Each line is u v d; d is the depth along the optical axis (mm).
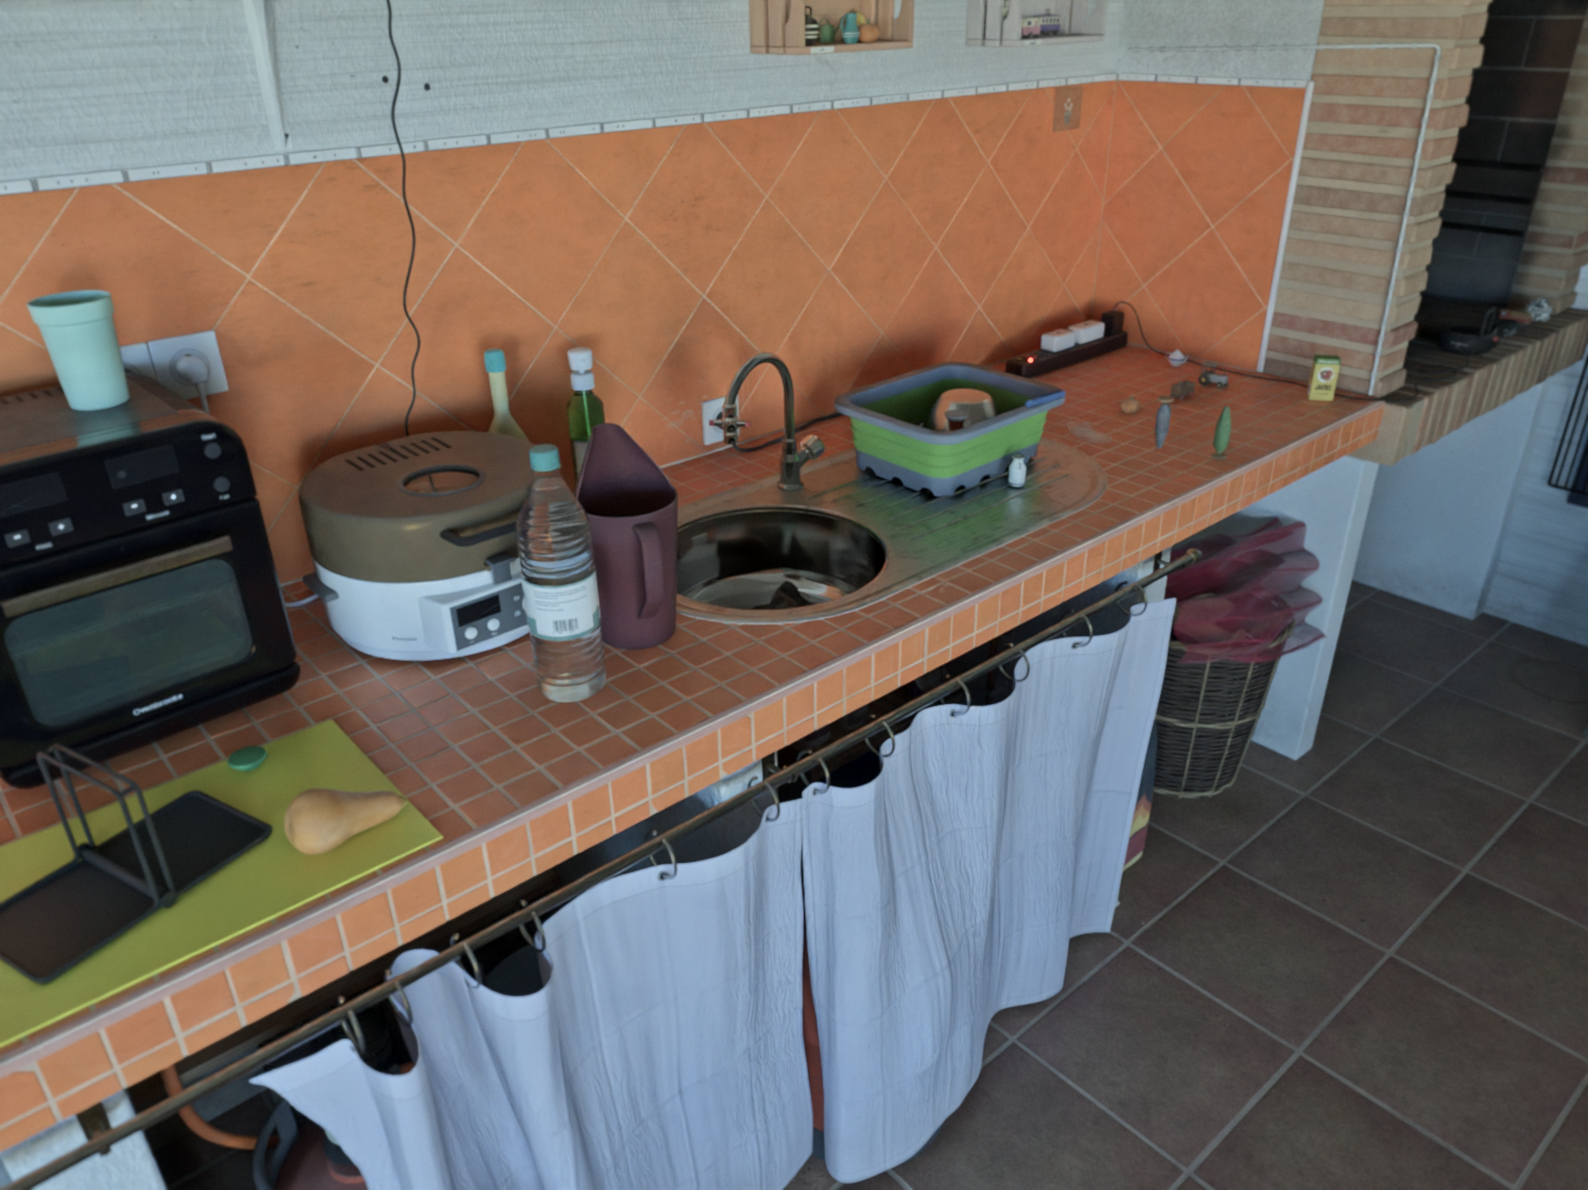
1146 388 2503
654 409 2088
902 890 1671
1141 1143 1917
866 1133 1799
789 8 1988
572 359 1850
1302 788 2750
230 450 1295
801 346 2269
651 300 2002
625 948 1394
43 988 1030
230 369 1588
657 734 1370
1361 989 2200
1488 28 2914
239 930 1089
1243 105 2425
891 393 2161
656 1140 1564
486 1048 1303
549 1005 1222
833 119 2128
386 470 1559
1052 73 2491
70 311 1245
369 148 1609
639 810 1356
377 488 1502
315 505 1457
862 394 2110
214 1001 1071
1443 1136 1917
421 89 1637
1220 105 2461
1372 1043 2088
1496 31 2904
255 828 1218
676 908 1399
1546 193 2935
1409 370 2615
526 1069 1241
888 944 1651
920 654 1621
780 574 2027
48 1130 1023
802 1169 1887
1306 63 2313
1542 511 3283
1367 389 2426
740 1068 1619
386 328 1712
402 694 1460
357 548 1436
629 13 1804
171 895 1115
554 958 1312
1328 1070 2039
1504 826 2614
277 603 1392
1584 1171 1856
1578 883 2444
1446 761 2833
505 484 1505
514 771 1310
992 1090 2015
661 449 2128
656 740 1359
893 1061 1748
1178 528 1997
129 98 1413
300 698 1457
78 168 1404
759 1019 1613
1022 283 2653
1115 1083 2023
